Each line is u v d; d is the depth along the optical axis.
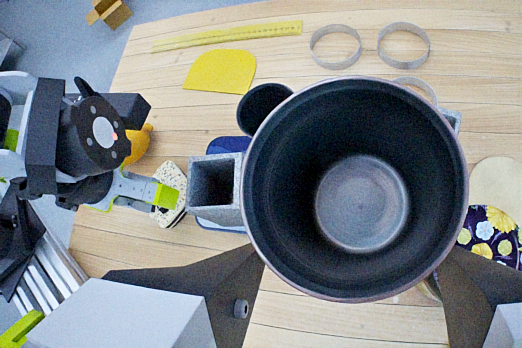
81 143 0.213
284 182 0.150
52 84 0.217
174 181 0.453
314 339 0.369
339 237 0.174
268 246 0.115
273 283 0.408
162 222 0.439
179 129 0.533
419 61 0.429
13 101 0.225
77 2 2.607
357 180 0.177
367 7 0.500
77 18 2.484
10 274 0.503
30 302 0.475
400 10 0.480
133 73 0.619
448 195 0.102
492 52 0.409
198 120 0.527
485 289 0.066
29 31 2.806
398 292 0.094
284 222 0.142
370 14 0.494
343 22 0.505
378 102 0.118
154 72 0.599
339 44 0.493
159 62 0.604
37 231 0.509
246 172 0.120
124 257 0.488
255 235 0.115
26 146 0.192
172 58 0.596
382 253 0.161
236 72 0.531
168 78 0.581
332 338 0.363
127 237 0.498
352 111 0.131
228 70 0.538
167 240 0.474
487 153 0.372
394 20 0.477
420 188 0.147
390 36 0.470
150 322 0.067
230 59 0.545
